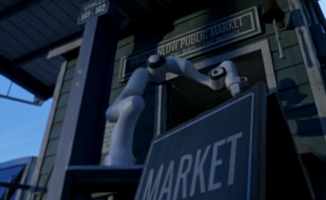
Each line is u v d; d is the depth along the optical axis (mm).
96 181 1559
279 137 837
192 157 865
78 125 2259
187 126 978
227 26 2548
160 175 935
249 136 741
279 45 2056
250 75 3889
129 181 1627
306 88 2022
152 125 2429
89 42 2597
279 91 2100
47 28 6502
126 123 1655
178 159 912
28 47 6925
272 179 833
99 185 1639
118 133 1623
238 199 658
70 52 3454
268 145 831
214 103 4399
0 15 6110
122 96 1798
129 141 1627
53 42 6779
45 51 6742
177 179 860
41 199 2574
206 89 4096
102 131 2373
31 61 6938
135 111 1676
